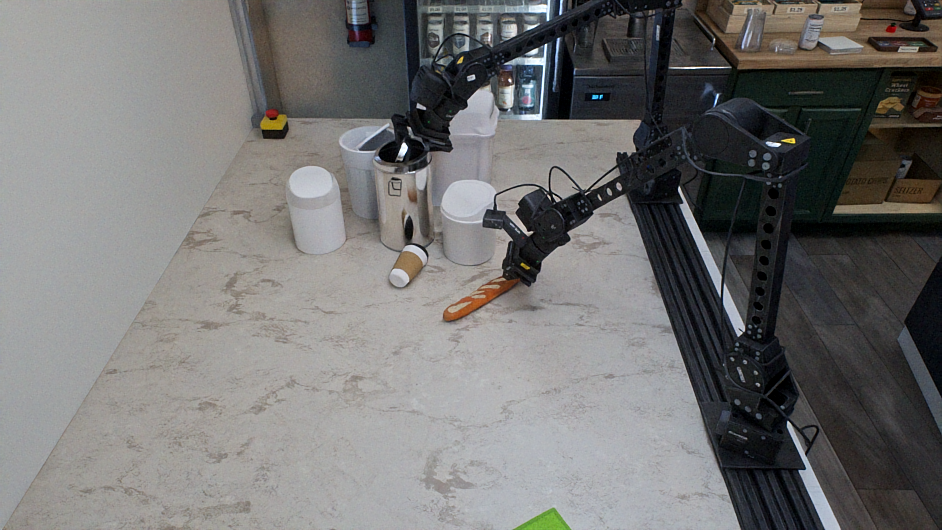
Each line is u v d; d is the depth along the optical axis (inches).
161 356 52.79
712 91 101.21
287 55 122.81
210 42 71.79
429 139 58.41
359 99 128.23
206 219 68.36
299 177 61.26
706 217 118.29
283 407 48.59
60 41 46.29
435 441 46.13
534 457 45.06
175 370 51.58
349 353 52.95
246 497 42.74
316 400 49.10
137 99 56.54
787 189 35.12
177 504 42.39
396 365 51.89
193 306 57.56
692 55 102.63
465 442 46.05
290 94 127.58
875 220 119.84
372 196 66.40
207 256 63.30
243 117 81.87
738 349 40.75
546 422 47.42
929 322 92.55
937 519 78.23
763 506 41.64
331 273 61.17
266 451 45.54
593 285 59.67
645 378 50.75
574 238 65.50
